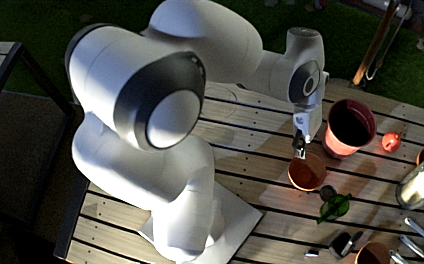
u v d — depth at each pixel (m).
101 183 0.417
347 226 0.936
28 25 2.478
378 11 2.030
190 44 0.369
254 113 1.109
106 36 0.359
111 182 0.413
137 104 0.303
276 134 1.087
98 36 0.363
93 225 0.993
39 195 1.787
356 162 1.015
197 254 0.592
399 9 1.934
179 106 0.320
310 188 0.961
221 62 0.415
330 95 1.119
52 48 2.325
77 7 2.497
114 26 0.401
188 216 0.585
